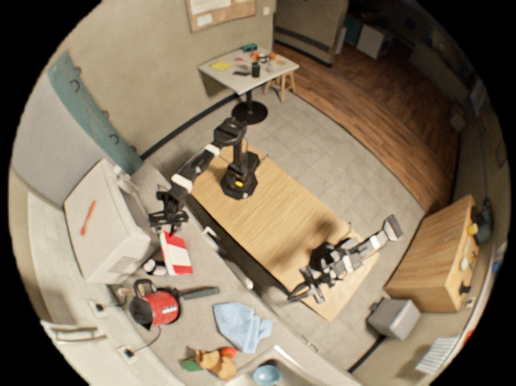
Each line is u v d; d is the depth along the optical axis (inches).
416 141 88.94
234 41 64.93
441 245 42.20
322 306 33.02
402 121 94.48
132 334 23.88
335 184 77.01
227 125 26.68
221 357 24.75
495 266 13.80
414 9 81.12
